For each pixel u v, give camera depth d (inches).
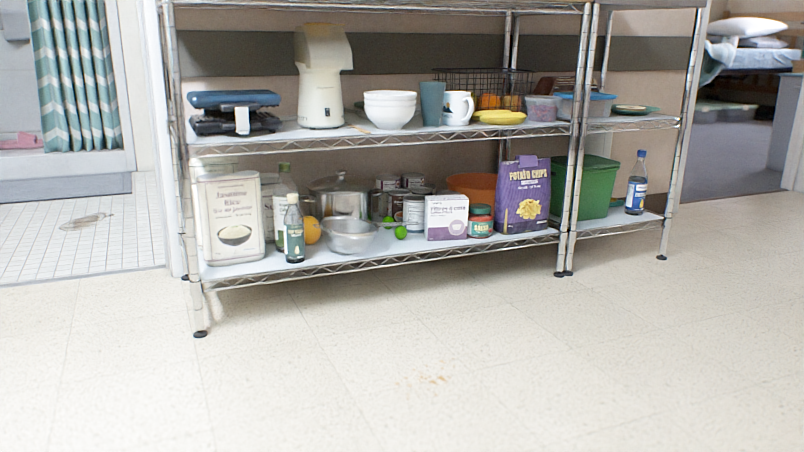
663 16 98.83
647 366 60.10
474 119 75.00
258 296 74.58
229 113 67.78
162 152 74.60
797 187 128.15
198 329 64.22
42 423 50.19
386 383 56.58
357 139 84.52
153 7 69.71
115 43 128.79
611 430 50.33
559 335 66.01
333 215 75.34
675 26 100.37
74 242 92.30
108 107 133.37
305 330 66.32
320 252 71.45
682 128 82.54
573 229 80.31
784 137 145.50
